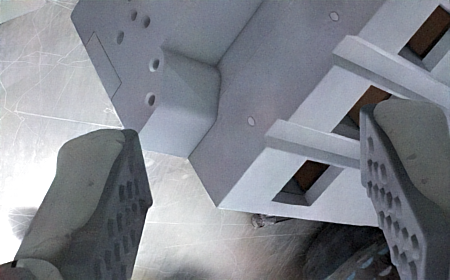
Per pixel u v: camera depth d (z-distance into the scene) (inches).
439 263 2.77
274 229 15.83
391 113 3.63
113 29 6.05
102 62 6.09
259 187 5.67
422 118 3.56
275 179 5.70
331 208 6.63
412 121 3.53
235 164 5.51
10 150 8.65
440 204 2.87
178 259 14.12
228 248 15.15
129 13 5.90
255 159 5.35
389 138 3.49
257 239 15.71
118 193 3.46
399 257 3.13
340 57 5.02
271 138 5.37
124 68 5.78
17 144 8.65
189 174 11.71
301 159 5.66
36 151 8.97
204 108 5.68
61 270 2.98
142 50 5.62
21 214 9.84
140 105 5.49
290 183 6.52
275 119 5.26
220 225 13.99
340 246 16.70
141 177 4.05
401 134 3.45
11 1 6.76
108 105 9.11
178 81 5.46
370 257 16.29
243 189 5.58
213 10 5.43
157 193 11.59
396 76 5.60
